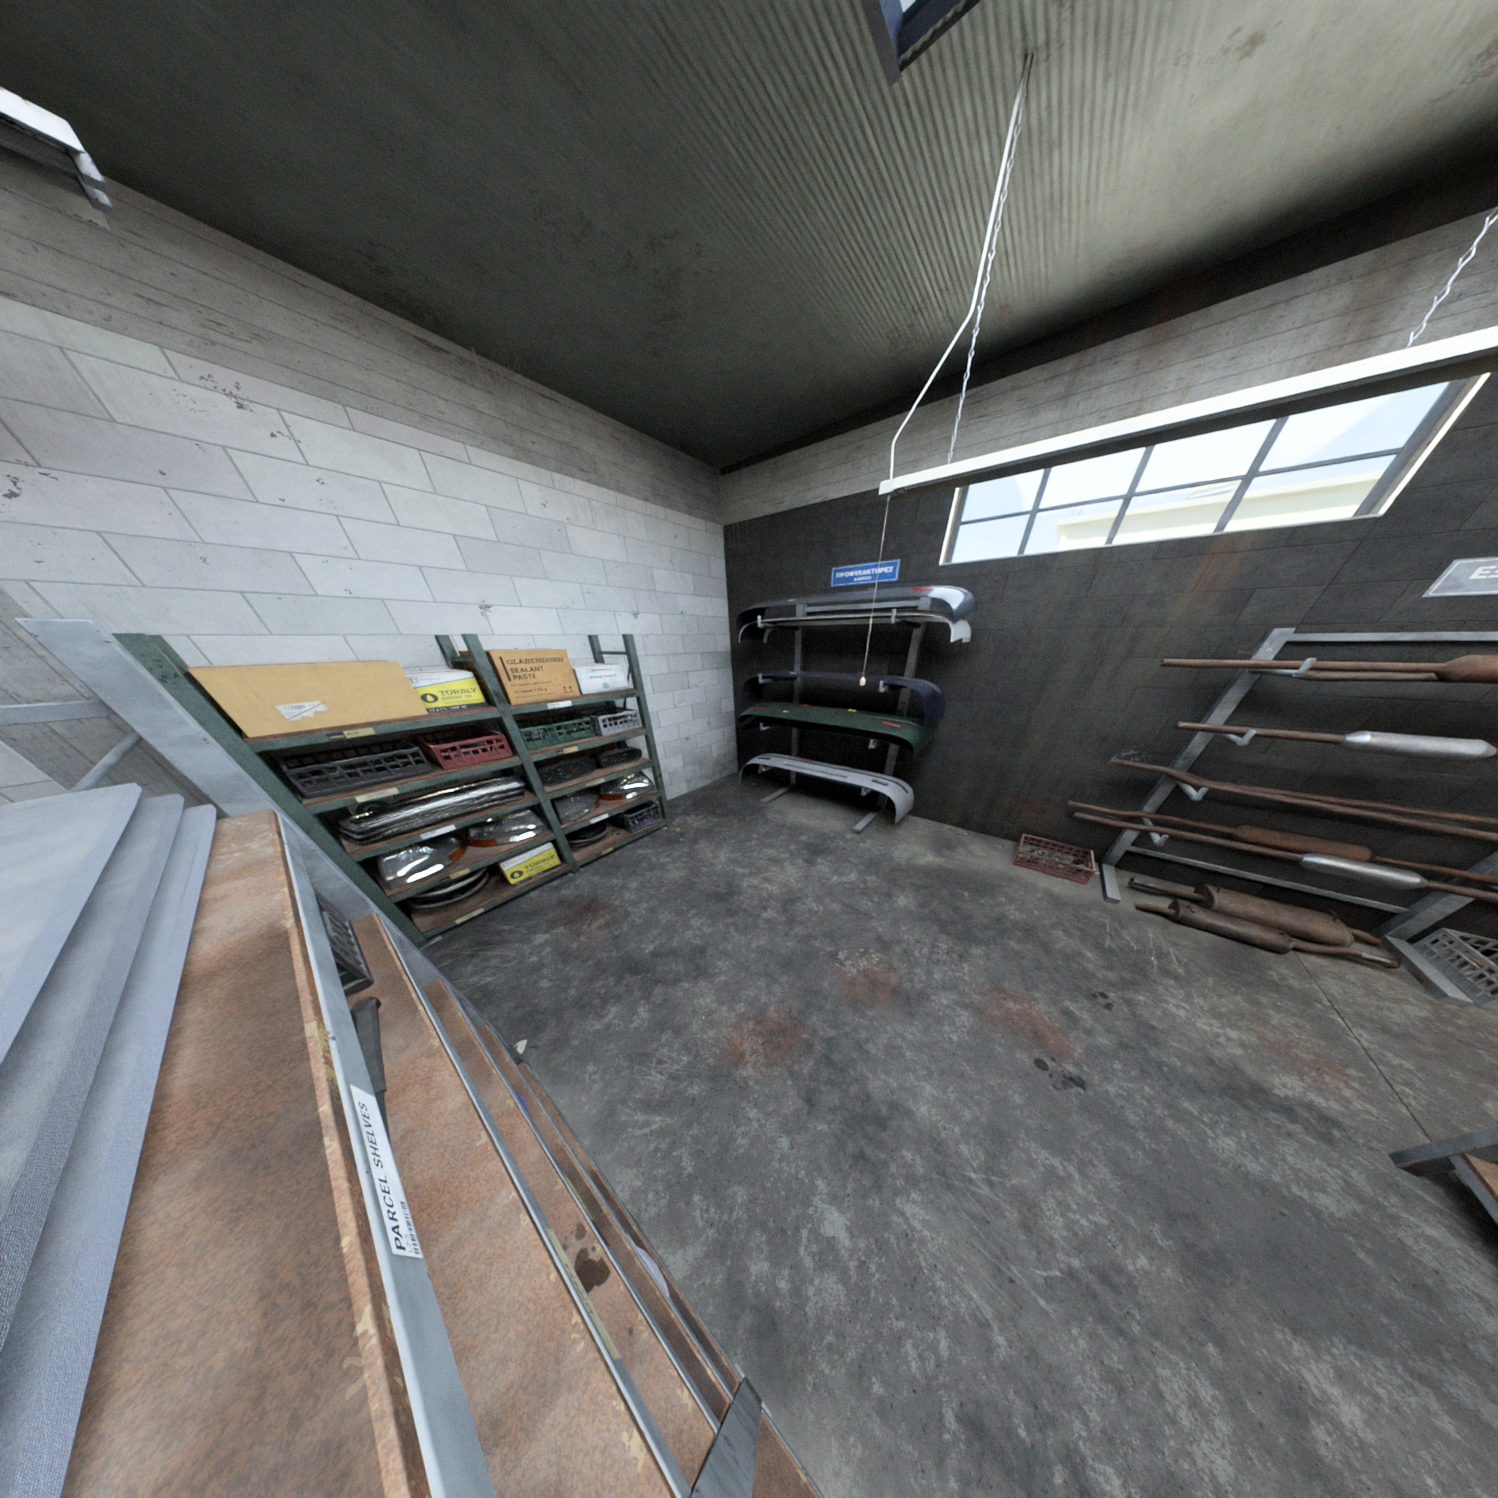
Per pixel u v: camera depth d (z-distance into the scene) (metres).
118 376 1.096
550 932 1.975
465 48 0.809
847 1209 1.008
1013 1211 1.002
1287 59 0.864
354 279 1.296
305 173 1.009
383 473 1.544
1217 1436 0.718
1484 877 1.552
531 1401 0.286
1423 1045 1.392
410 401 1.536
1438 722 1.516
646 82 0.866
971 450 1.943
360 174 1.014
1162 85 0.897
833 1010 1.546
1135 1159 1.098
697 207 1.116
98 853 0.362
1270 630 1.628
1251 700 1.781
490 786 2.005
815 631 2.939
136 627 1.244
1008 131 0.971
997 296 1.442
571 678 2.043
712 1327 0.838
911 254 1.273
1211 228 1.221
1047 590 2.025
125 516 1.170
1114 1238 0.955
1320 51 0.852
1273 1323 0.835
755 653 3.387
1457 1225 0.970
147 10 0.750
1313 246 1.238
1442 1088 1.260
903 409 2.024
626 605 2.573
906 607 2.477
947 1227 0.976
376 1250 0.183
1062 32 0.813
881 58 0.840
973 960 1.777
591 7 0.763
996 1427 0.729
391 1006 0.597
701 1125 1.186
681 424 2.201
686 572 2.868
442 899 2.005
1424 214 1.128
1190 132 0.985
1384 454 1.389
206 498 1.264
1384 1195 1.023
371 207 1.090
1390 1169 1.072
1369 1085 1.271
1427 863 1.701
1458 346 0.711
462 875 1.918
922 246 1.249
